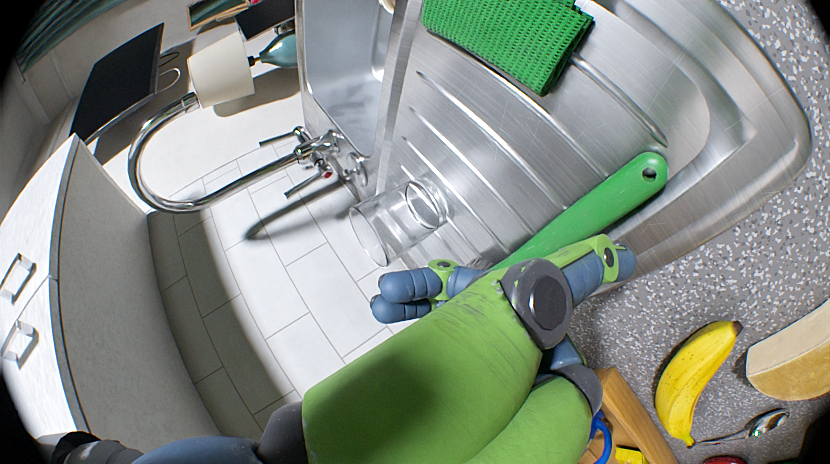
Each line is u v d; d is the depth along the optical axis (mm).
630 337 167
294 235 475
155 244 373
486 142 209
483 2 124
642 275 139
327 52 421
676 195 102
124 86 382
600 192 134
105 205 229
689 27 53
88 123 296
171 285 353
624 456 188
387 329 435
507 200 224
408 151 307
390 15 381
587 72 115
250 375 334
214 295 377
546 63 121
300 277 440
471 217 277
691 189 93
